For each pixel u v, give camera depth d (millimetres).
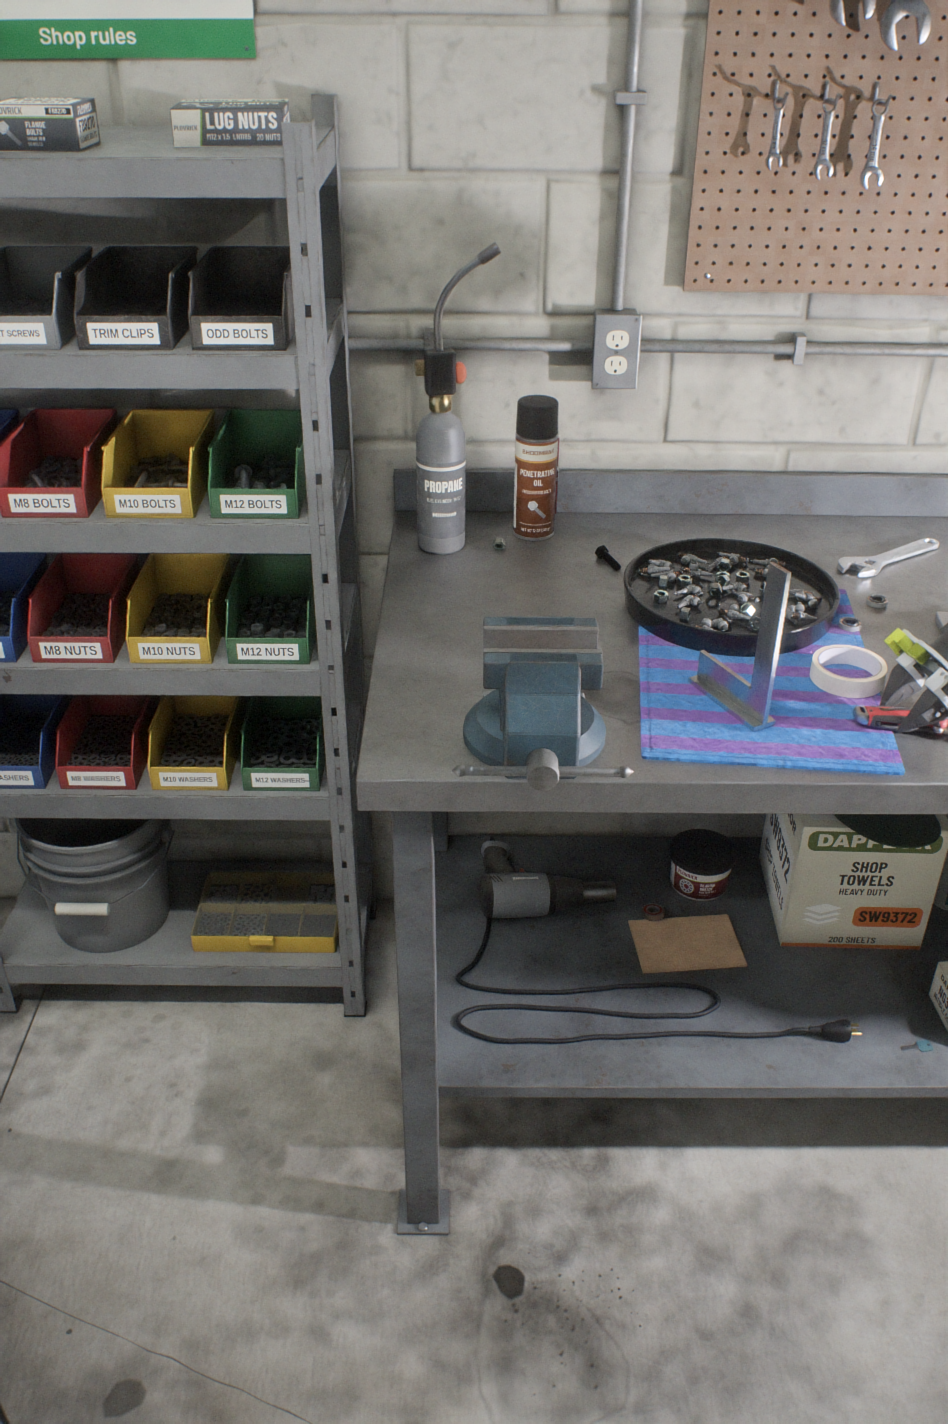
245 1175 1960
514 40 1665
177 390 1932
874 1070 1866
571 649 1291
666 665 1590
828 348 1874
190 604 1984
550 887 2117
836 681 1522
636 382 1879
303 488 1779
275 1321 1752
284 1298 1782
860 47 1648
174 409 1857
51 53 1667
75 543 1737
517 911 2110
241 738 2109
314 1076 2132
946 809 1403
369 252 1818
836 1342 1731
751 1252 1852
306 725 2121
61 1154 1988
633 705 1517
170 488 1713
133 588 1880
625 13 1647
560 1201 1926
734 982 2022
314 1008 2266
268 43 1666
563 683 1277
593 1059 1882
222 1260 1832
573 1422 1635
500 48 1671
